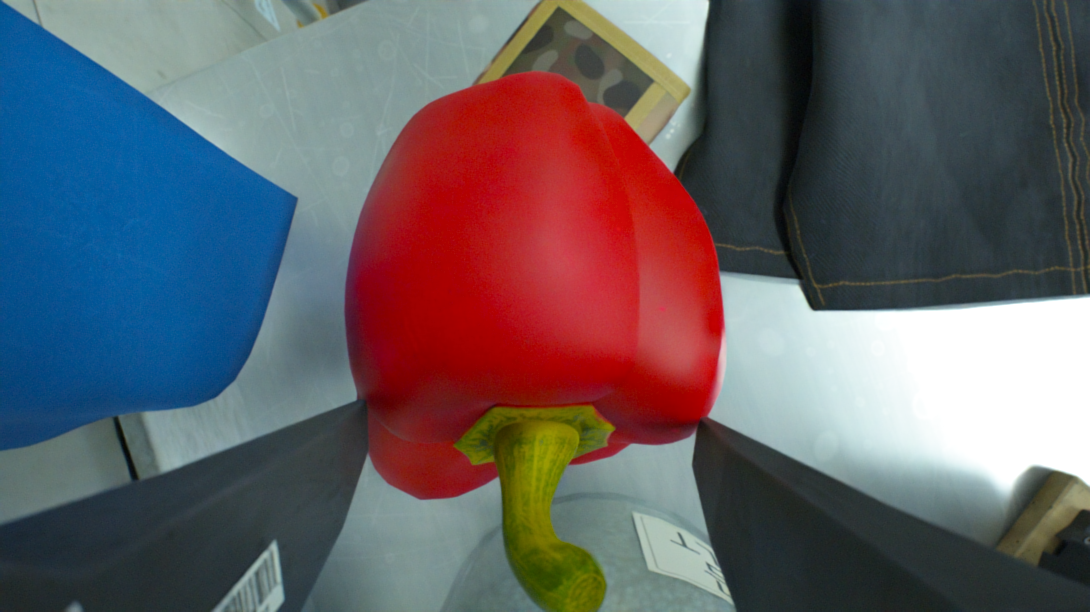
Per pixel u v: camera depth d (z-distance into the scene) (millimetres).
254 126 348
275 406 344
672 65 332
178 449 278
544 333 84
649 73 312
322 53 346
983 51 316
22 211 128
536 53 314
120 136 152
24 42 124
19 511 237
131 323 167
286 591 74
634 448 330
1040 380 316
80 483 269
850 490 70
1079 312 315
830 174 299
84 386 160
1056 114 312
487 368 85
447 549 336
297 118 346
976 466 318
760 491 76
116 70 404
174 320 184
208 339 203
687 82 332
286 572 74
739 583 81
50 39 130
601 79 312
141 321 170
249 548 65
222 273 204
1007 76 315
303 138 346
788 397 325
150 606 51
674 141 331
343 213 343
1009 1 316
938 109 315
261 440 76
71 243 142
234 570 63
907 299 317
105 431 293
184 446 283
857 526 60
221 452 71
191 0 557
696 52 332
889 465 321
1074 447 314
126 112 153
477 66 340
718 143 308
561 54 313
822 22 299
